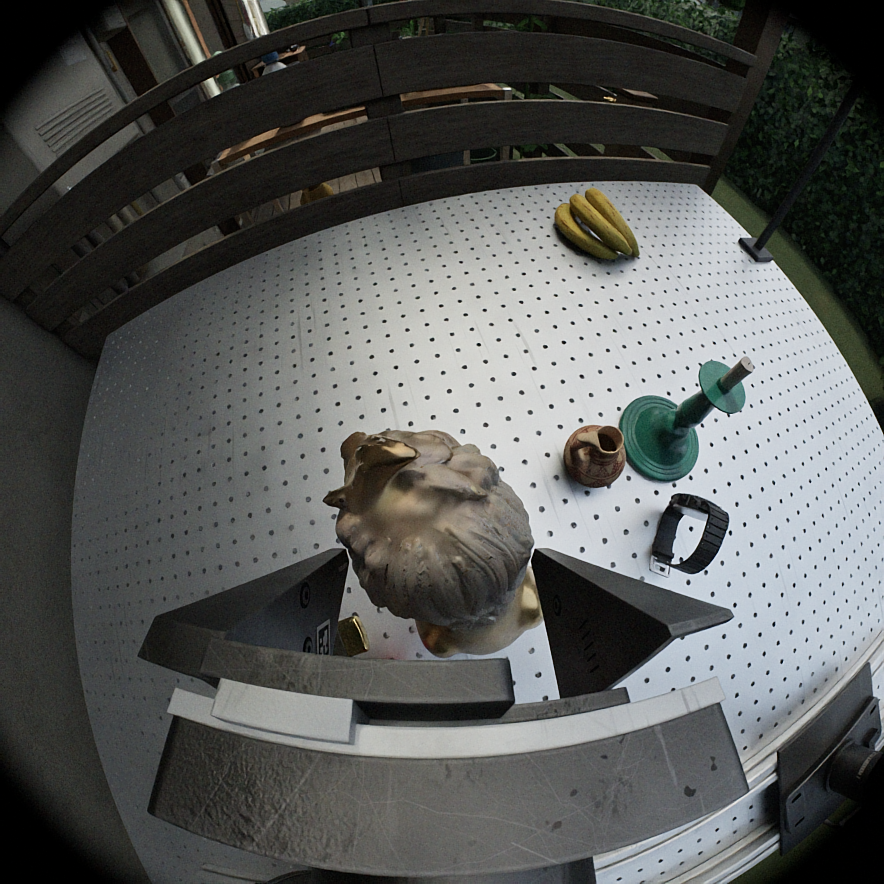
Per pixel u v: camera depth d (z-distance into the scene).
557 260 0.436
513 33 0.310
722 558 0.280
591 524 0.309
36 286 0.409
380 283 0.441
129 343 0.469
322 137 0.432
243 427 0.378
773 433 0.320
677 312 0.392
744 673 0.232
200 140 0.352
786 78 0.816
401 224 0.490
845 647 0.209
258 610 0.064
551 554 0.132
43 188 0.253
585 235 0.415
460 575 0.118
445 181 0.579
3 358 0.368
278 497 0.343
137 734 0.241
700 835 0.163
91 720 0.241
